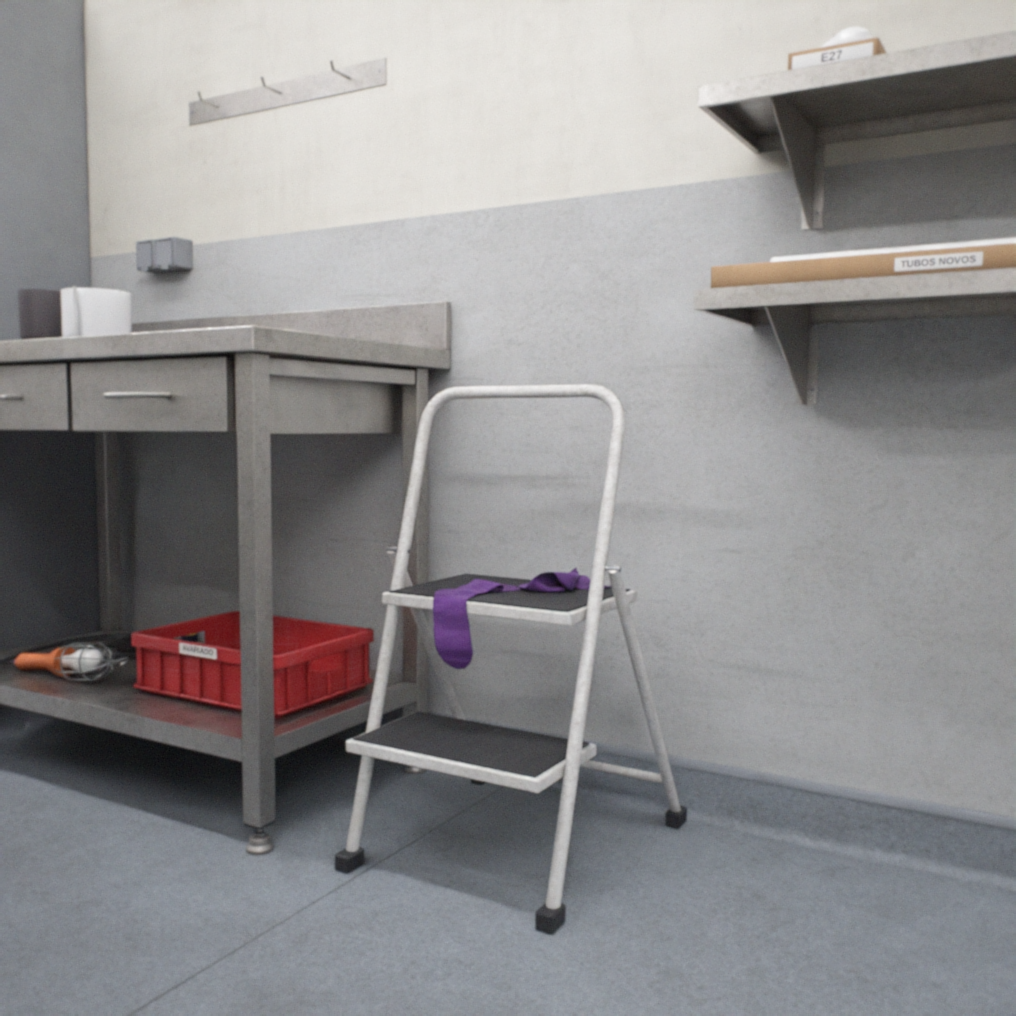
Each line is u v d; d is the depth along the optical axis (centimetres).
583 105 190.6
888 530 167.9
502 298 202.6
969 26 156.5
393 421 207.6
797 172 160.4
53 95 253.5
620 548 193.2
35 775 209.9
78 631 267.5
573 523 198.0
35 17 248.2
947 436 162.2
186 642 192.5
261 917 150.0
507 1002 128.3
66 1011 125.7
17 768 214.1
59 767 214.9
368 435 222.5
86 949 140.6
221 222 240.7
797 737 178.2
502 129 199.9
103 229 262.3
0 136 241.8
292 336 167.6
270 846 173.2
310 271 227.7
